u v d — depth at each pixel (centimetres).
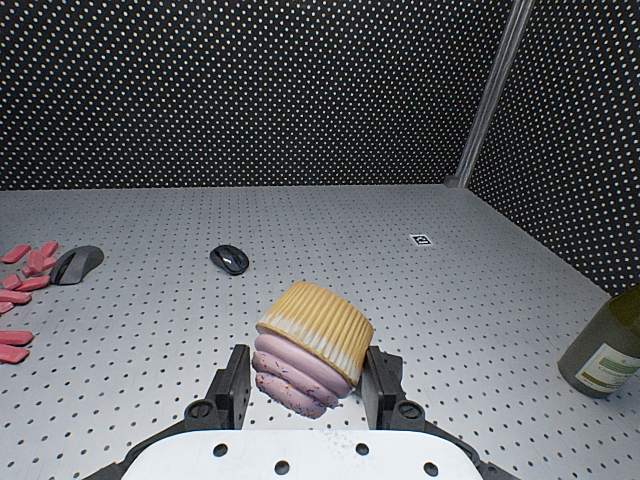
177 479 8.2
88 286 61.4
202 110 88.1
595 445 45.3
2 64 72.7
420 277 73.4
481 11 90.5
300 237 82.3
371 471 8.6
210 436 9.6
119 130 86.0
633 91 67.8
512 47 95.0
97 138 85.8
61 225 76.7
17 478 35.9
